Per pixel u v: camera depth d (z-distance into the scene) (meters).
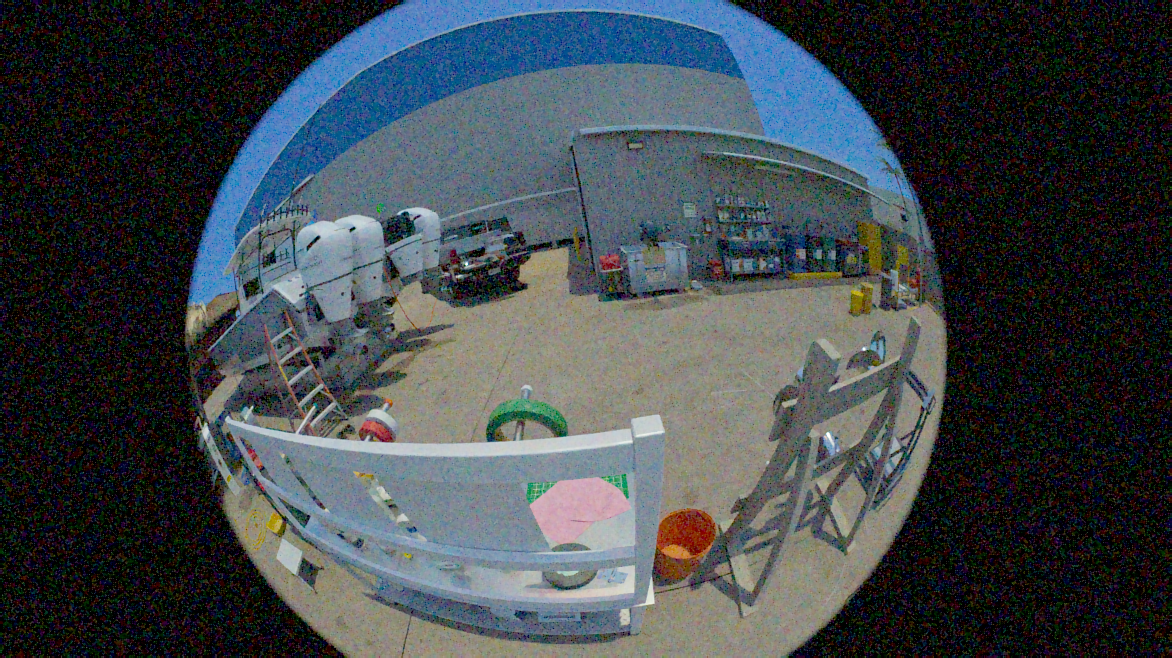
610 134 5.077
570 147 6.695
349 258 2.757
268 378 3.756
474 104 11.812
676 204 5.636
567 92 11.570
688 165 5.236
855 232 5.126
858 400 0.754
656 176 5.414
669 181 5.417
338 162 12.551
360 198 13.884
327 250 2.439
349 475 0.412
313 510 0.506
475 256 9.193
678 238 5.920
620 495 0.953
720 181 5.286
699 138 4.903
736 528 1.135
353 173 13.087
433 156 13.119
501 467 0.326
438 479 0.345
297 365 3.024
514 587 0.666
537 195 14.163
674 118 11.858
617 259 5.346
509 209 14.509
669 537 1.351
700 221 5.738
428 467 0.337
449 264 7.208
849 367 0.869
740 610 0.805
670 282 5.357
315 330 2.995
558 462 0.318
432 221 5.018
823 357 0.571
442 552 0.454
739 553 1.144
